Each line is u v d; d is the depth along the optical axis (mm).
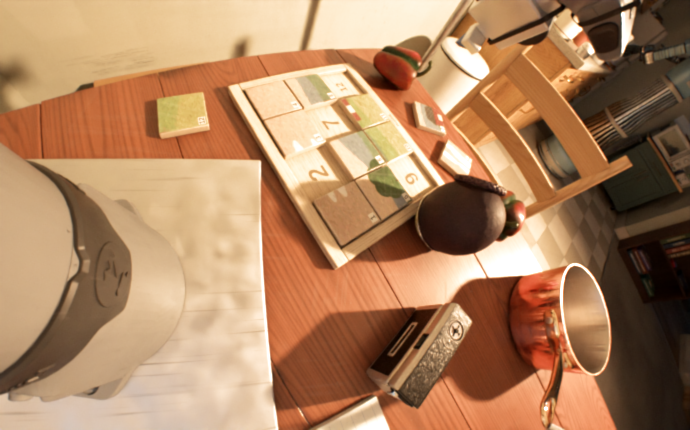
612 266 2032
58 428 133
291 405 212
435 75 1082
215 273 229
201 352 198
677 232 1694
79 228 91
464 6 554
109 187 218
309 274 269
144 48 570
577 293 348
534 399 302
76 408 144
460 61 964
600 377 1391
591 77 1469
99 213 114
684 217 1733
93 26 445
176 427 167
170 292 188
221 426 179
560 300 269
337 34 910
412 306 295
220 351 204
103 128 243
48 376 85
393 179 337
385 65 397
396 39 1094
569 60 829
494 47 1079
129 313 134
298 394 218
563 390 327
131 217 186
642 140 2087
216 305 218
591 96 2508
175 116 270
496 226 243
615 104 1545
